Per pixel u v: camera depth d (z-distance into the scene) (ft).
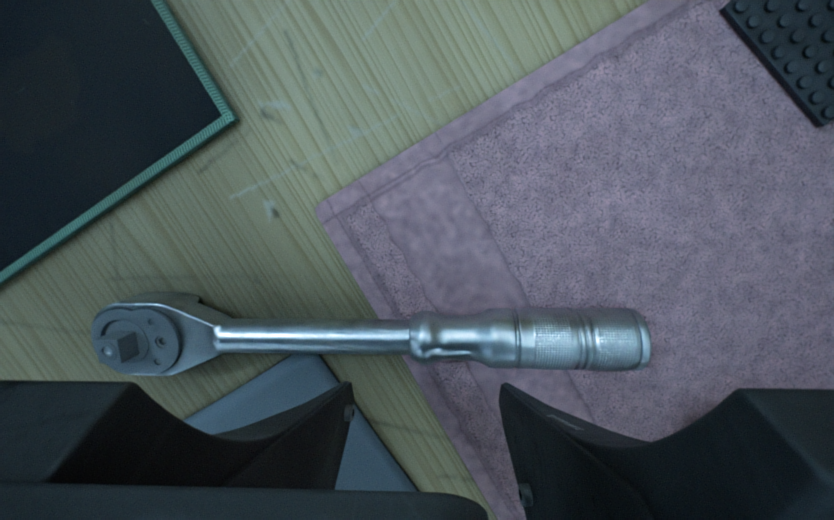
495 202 0.556
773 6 0.467
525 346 0.499
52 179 0.609
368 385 0.636
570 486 0.269
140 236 0.627
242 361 0.650
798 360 0.556
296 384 0.640
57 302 0.664
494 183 0.551
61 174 0.606
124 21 0.554
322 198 0.587
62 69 0.576
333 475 0.403
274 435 0.264
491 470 0.634
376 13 0.533
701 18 0.491
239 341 0.560
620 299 0.564
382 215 0.575
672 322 0.563
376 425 0.648
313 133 0.571
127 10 0.551
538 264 0.566
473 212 0.562
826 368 0.554
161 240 0.625
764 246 0.533
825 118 0.488
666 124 0.517
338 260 0.602
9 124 0.599
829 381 0.557
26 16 0.566
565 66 0.516
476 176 0.552
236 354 0.649
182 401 0.676
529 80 0.523
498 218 0.560
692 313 0.558
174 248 0.625
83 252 0.642
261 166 0.587
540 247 0.562
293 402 0.646
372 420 0.647
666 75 0.506
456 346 0.519
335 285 0.610
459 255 0.575
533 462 0.350
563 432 0.284
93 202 0.609
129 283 0.644
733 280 0.544
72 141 0.594
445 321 0.535
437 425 0.638
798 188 0.515
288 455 0.280
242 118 0.577
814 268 0.532
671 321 0.563
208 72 0.562
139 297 0.604
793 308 0.544
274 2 0.543
